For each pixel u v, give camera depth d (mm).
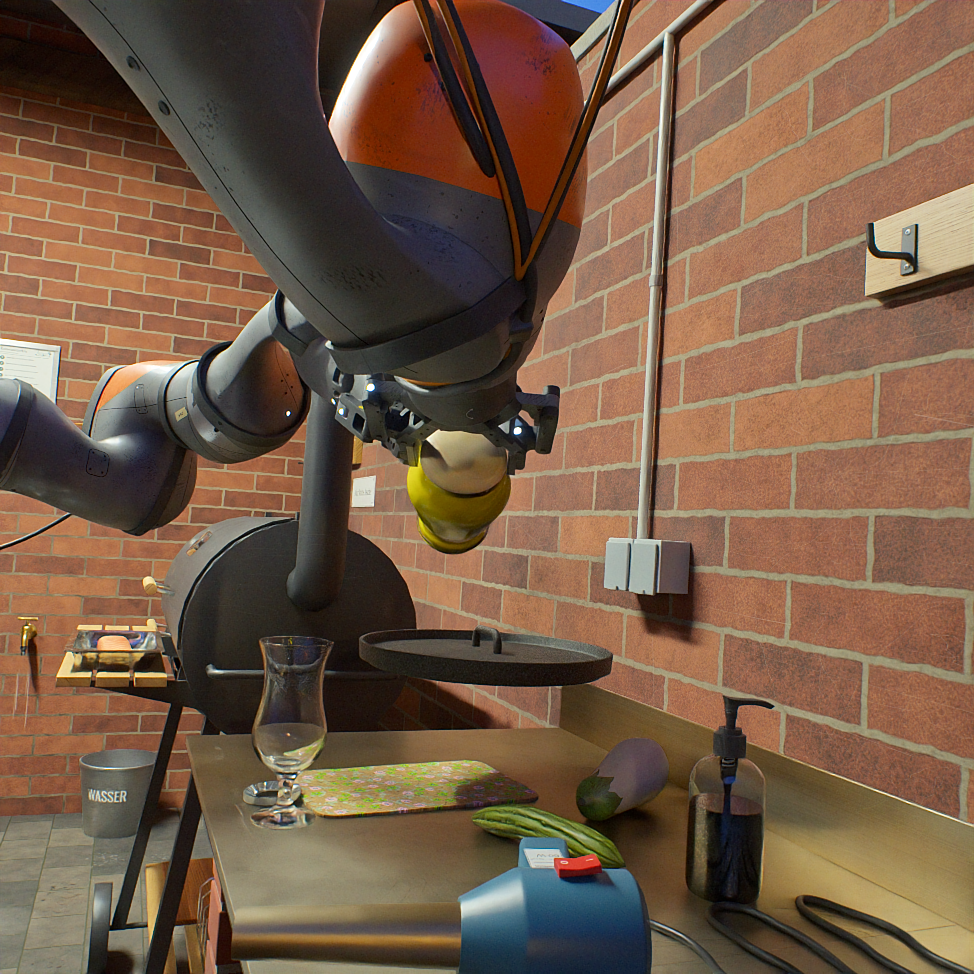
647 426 1374
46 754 3508
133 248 3682
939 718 869
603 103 1638
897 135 979
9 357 3497
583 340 1635
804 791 992
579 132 361
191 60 330
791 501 1088
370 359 413
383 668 1090
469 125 376
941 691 869
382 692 1793
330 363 932
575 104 408
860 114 1033
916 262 917
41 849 3137
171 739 2392
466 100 378
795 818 1001
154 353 3700
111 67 3597
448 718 2125
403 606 1815
